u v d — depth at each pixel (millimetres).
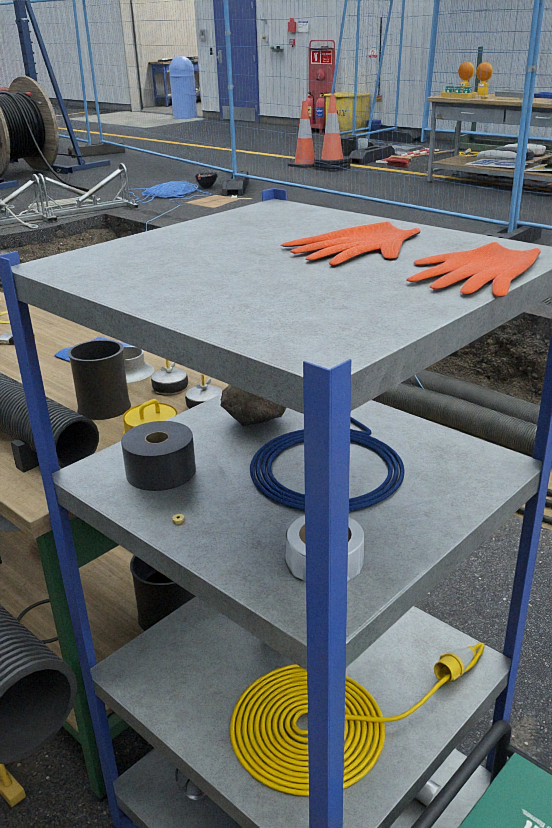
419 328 898
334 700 982
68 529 1419
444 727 1421
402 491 1270
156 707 1480
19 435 1531
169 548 1150
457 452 1377
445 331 912
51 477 1313
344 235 1253
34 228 6990
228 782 1331
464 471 1320
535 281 1061
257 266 1137
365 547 1140
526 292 1050
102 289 1059
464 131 10483
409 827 1625
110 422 1726
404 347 853
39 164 9531
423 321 918
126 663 1583
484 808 1291
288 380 805
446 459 1357
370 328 902
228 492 1281
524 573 1463
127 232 7264
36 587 2229
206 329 914
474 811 1287
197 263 1159
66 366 2013
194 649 1613
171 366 1857
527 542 1432
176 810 1674
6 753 1193
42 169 9526
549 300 4946
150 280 1090
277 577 1084
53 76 9293
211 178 8330
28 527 1404
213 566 1109
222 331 906
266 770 1344
